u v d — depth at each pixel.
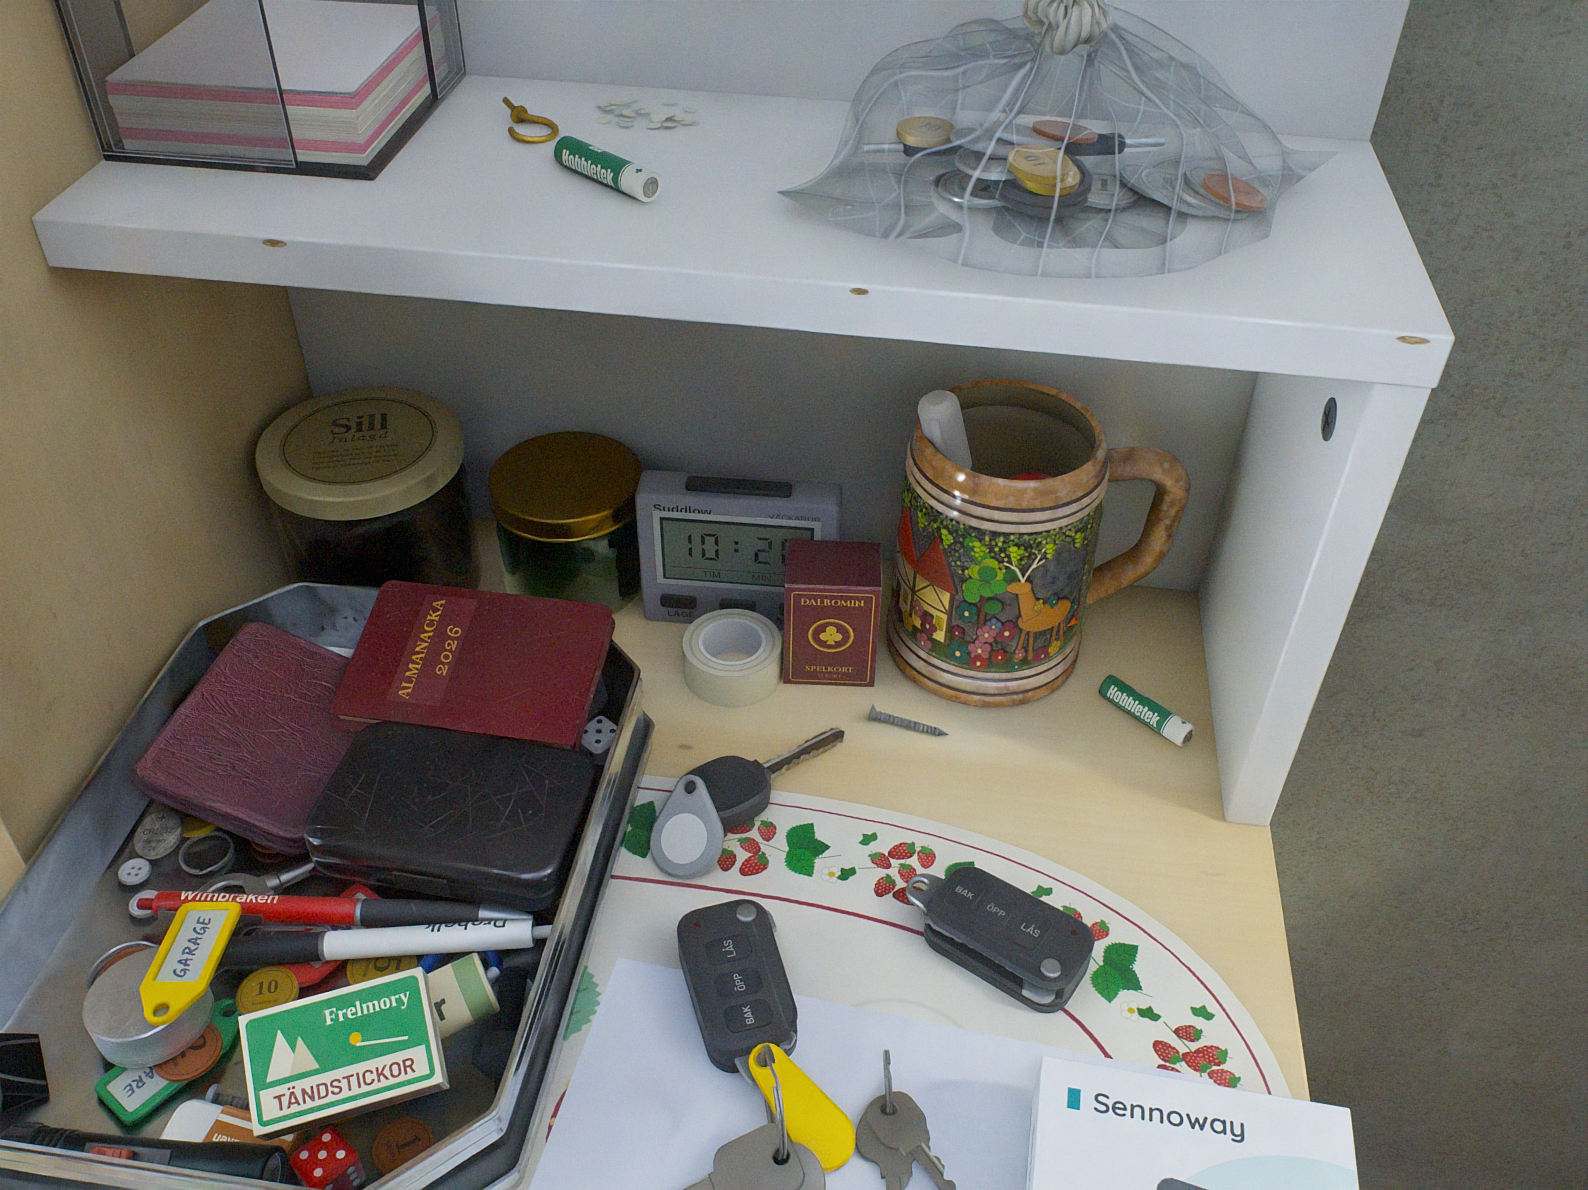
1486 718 0.752
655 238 0.437
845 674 0.601
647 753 0.564
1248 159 0.493
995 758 0.576
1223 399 0.588
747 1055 0.456
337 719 0.542
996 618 0.565
